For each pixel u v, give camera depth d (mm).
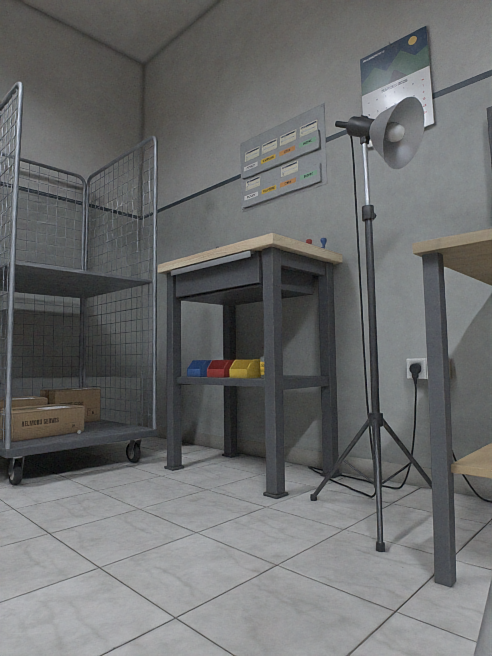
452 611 819
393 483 1704
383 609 836
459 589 899
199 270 1911
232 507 1458
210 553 1105
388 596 883
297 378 1693
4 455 1639
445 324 972
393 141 1369
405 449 1378
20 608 848
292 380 1669
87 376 2754
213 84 2637
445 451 933
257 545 1151
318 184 2054
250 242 1660
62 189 2715
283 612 835
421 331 1682
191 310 2670
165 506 1475
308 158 2102
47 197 2644
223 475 1874
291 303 2134
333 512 1393
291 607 852
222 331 2468
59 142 2719
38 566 1031
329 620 804
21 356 2416
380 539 1108
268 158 2263
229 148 2505
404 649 713
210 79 2660
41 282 2135
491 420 1493
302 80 2153
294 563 1043
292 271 1817
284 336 2154
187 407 2651
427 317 975
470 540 1149
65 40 2784
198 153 2703
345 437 1889
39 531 1252
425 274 983
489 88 1544
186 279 1972
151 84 3130
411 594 887
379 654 703
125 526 1294
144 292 3043
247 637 758
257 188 2308
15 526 1289
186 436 2638
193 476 1863
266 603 868
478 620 786
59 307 2655
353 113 1940
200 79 2730
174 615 828
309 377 1750
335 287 1964
